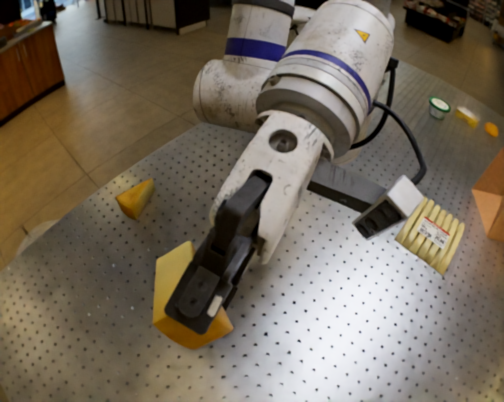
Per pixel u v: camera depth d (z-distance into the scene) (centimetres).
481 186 67.2
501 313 46.9
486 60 455.5
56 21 632.5
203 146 79.4
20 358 39.9
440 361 42.7
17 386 35.7
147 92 265.7
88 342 45.0
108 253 57.6
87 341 45.1
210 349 46.3
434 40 464.4
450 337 45.5
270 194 20.2
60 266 54.7
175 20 365.9
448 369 41.3
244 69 38.5
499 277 52.9
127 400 39.0
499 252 57.3
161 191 68.8
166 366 43.8
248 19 35.8
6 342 41.2
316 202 67.2
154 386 41.3
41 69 255.3
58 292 50.8
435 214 61.9
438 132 88.6
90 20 554.3
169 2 353.5
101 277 53.9
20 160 206.8
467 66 387.4
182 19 369.2
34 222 164.0
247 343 47.2
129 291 52.5
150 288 53.1
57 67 271.8
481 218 64.3
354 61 24.1
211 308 19.4
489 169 62.5
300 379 43.0
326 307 51.5
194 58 317.2
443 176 74.2
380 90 104.5
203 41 357.8
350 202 25.4
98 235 60.4
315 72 23.2
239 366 44.5
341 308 51.2
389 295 52.4
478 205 66.9
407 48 390.4
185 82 276.0
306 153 21.4
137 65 313.5
